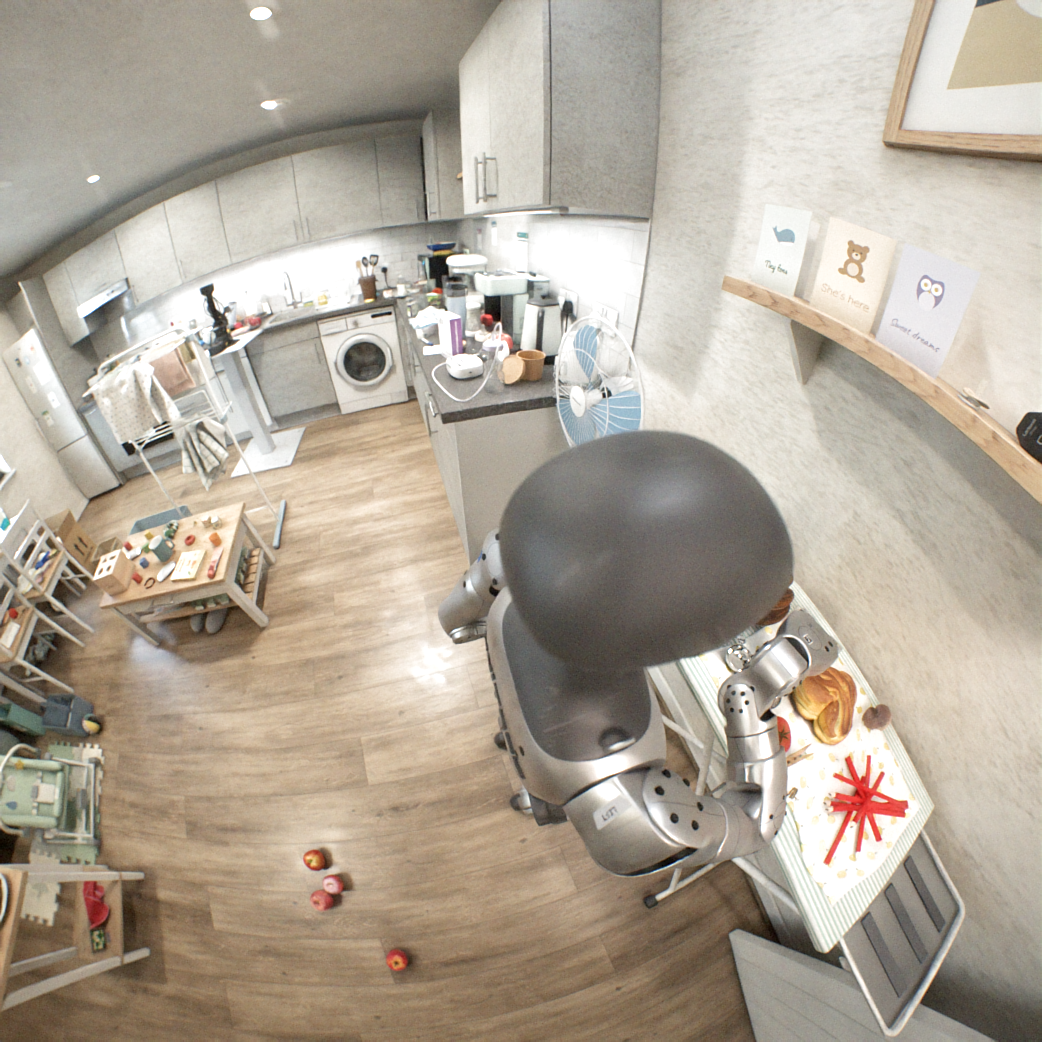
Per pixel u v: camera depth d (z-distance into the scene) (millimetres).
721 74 282
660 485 114
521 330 1332
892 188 173
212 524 1305
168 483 2288
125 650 1242
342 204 1856
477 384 1098
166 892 495
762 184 386
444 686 1288
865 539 432
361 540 1834
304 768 1020
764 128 300
